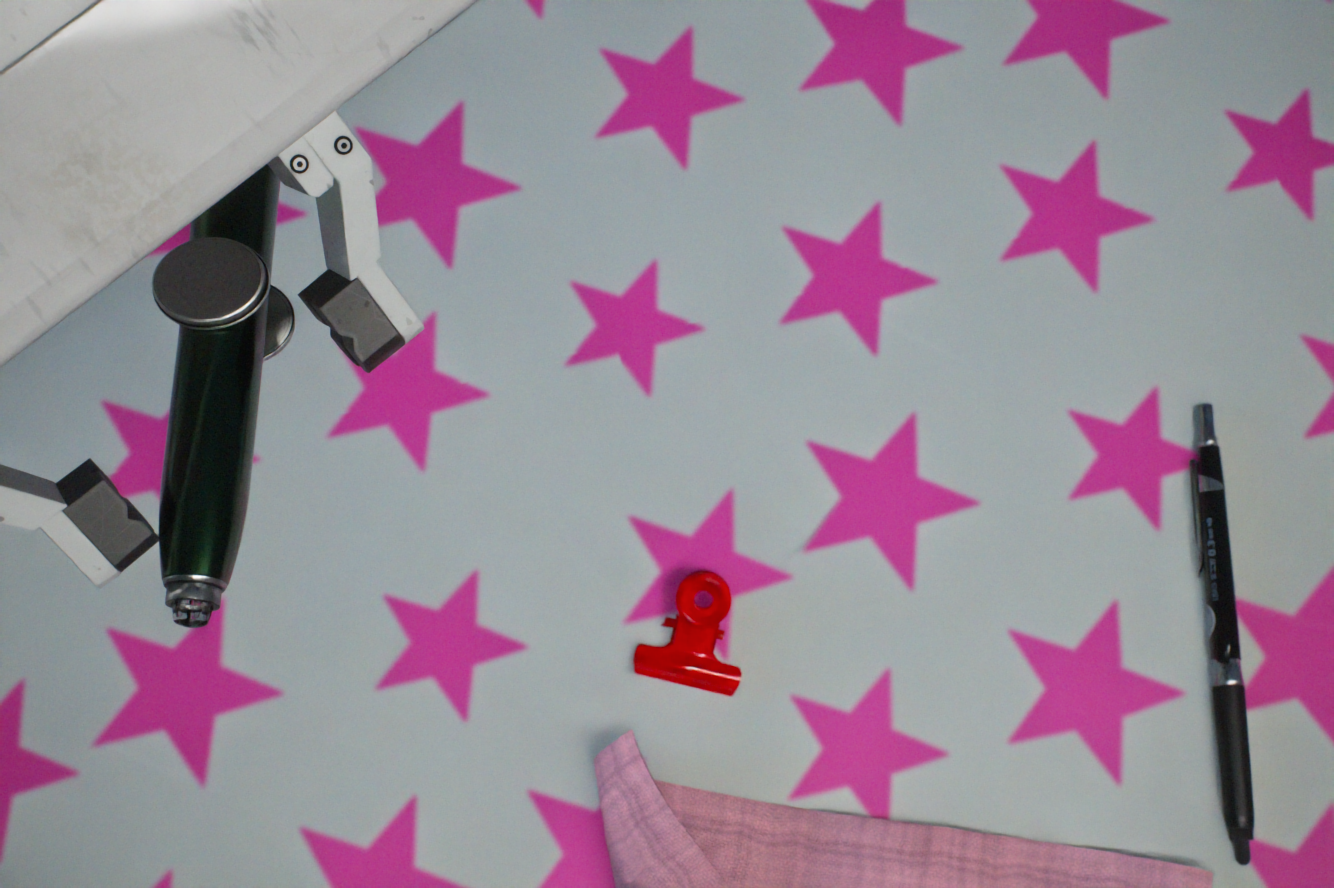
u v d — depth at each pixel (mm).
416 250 595
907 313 592
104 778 554
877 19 616
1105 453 582
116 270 330
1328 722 564
